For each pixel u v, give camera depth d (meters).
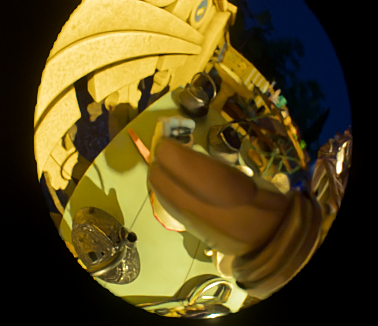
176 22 0.183
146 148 0.186
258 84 1.659
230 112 2.008
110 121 0.253
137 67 0.204
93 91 0.120
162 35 0.162
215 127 0.278
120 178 0.137
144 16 0.099
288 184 0.163
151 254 0.088
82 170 0.136
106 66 0.114
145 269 0.062
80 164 0.126
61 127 0.053
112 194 0.114
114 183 0.126
